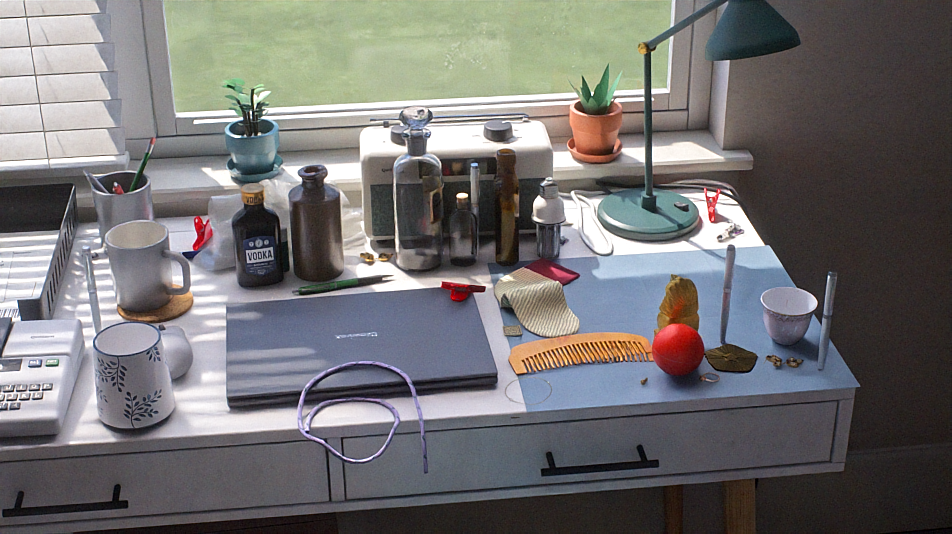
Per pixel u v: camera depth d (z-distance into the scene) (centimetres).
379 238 202.7
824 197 228.6
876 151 225.8
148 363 160.6
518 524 250.3
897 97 221.8
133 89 214.5
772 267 197.2
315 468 167.0
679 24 192.8
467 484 170.8
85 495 164.9
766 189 226.6
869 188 228.8
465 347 175.6
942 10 215.8
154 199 210.7
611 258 199.7
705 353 177.0
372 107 221.2
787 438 173.5
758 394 169.4
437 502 171.3
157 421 163.7
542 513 249.8
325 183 191.4
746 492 185.0
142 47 211.7
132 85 214.2
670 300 174.3
